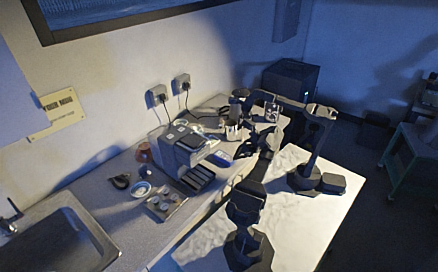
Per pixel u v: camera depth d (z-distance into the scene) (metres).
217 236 1.037
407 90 2.536
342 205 1.144
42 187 1.106
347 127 3.000
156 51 1.319
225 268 0.929
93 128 1.195
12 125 0.620
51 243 1.088
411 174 1.928
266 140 0.786
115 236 0.952
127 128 1.357
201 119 1.620
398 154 2.122
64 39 0.954
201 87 1.734
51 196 1.125
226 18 1.670
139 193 1.113
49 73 0.960
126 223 0.998
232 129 1.363
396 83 2.570
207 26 1.554
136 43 1.208
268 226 1.067
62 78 1.004
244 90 1.467
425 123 2.573
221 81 1.900
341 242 1.815
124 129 1.344
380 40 2.480
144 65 1.292
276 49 2.443
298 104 1.054
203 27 1.530
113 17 1.092
